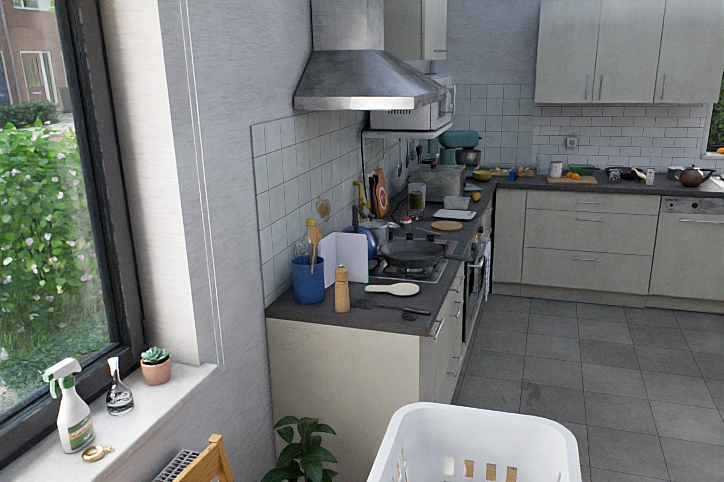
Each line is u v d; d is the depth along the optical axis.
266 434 2.258
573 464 1.132
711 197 3.880
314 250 2.119
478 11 4.521
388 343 2.044
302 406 2.240
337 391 2.169
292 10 2.212
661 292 4.147
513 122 4.673
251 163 1.990
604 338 3.828
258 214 2.050
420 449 1.337
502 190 4.279
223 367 1.908
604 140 4.508
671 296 4.215
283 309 2.144
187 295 1.706
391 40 2.851
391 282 2.382
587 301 4.387
